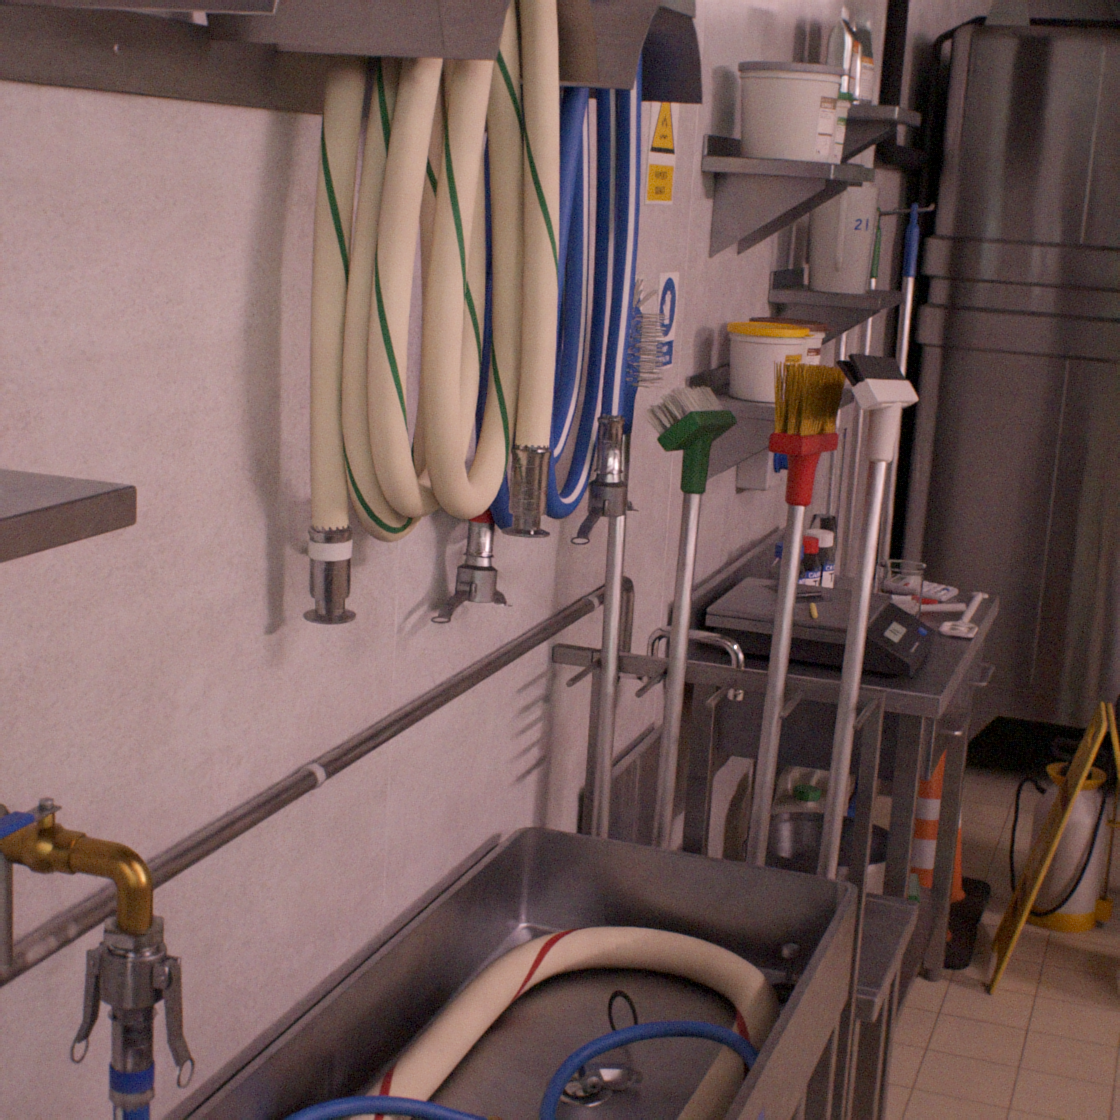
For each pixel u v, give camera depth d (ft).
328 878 6.581
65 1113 5.102
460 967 7.596
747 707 10.769
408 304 5.432
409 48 4.881
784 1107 6.596
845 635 10.405
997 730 19.621
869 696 8.223
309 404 5.987
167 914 5.509
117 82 4.666
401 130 5.384
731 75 10.504
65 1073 5.077
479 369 6.245
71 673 4.866
